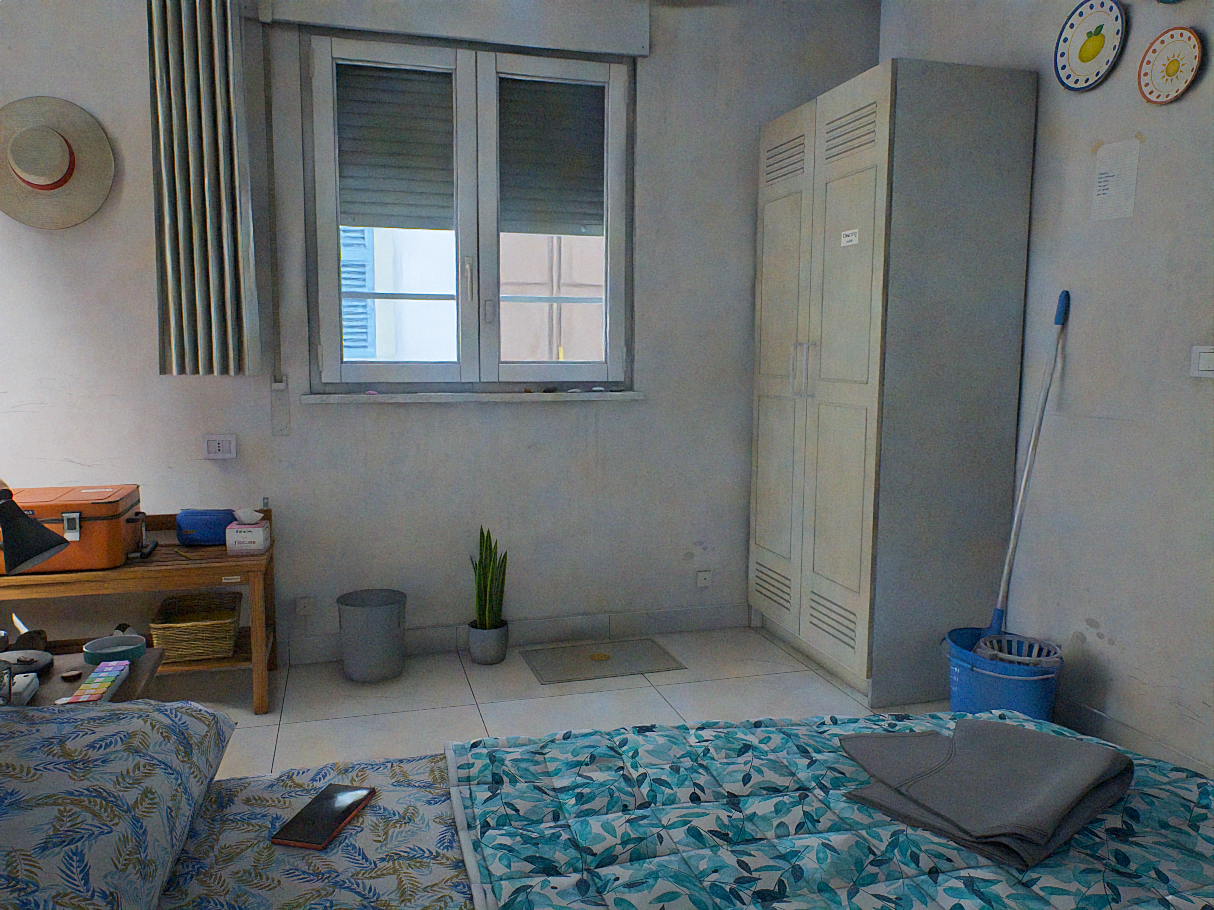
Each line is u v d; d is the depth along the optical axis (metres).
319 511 3.254
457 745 1.415
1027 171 2.841
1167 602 2.428
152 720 1.139
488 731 2.721
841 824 1.193
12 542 1.507
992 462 2.930
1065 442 2.758
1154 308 2.443
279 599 3.251
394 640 3.134
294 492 3.223
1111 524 2.600
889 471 2.828
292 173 3.101
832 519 3.068
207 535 2.995
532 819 1.204
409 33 3.136
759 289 3.558
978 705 2.647
